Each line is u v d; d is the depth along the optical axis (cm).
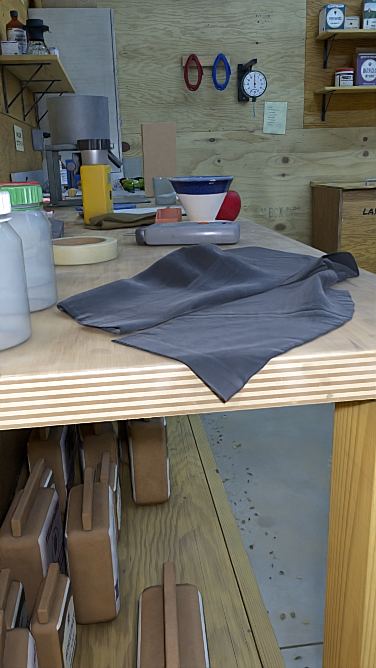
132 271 69.0
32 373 36.5
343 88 395.0
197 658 66.9
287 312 47.4
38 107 315.8
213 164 422.7
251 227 107.9
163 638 69.7
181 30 394.1
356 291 55.0
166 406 37.9
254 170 427.6
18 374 36.4
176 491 140.1
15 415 36.8
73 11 304.4
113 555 97.4
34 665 72.7
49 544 98.7
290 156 427.9
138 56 395.5
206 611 102.7
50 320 48.6
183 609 74.0
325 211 407.4
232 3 393.1
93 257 75.1
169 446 162.3
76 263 74.6
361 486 46.7
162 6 388.4
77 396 37.0
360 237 390.9
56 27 305.6
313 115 421.3
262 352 38.2
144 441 128.6
